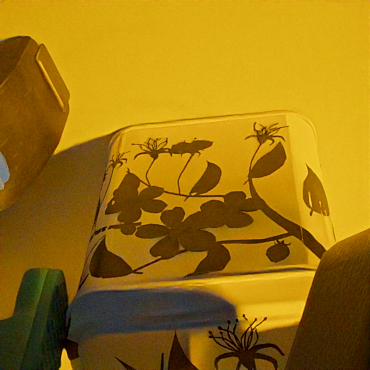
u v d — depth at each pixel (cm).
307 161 24.9
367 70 26.6
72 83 27.3
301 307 19.3
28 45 25.4
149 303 19.9
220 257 21.1
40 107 24.7
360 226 30.3
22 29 26.2
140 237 22.4
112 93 27.5
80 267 32.1
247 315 19.5
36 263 32.1
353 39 25.9
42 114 24.7
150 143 26.9
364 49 26.1
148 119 28.0
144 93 27.4
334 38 25.9
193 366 20.3
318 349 6.0
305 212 22.4
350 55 26.3
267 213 22.5
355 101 27.2
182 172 25.0
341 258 6.3
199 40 26.2
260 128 26.7
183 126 27.6
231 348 19.9
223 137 26.6
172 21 25.8
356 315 5.4
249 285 19.9
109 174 26.0
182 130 27.4
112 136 28.5
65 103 26.7
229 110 27.6
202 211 23.1
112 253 22.0
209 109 27.7
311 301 6.8
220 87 27.1
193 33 26.0
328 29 25.8
